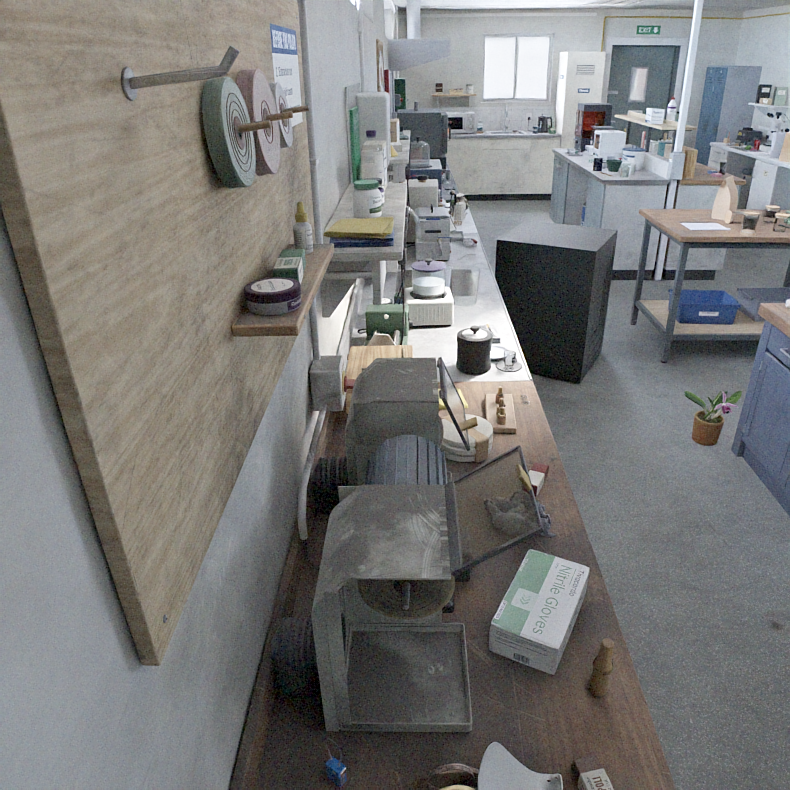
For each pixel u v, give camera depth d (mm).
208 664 754
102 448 461
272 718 976
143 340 534
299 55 1254
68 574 450
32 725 399
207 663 750
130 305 509
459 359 2046
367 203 1807
